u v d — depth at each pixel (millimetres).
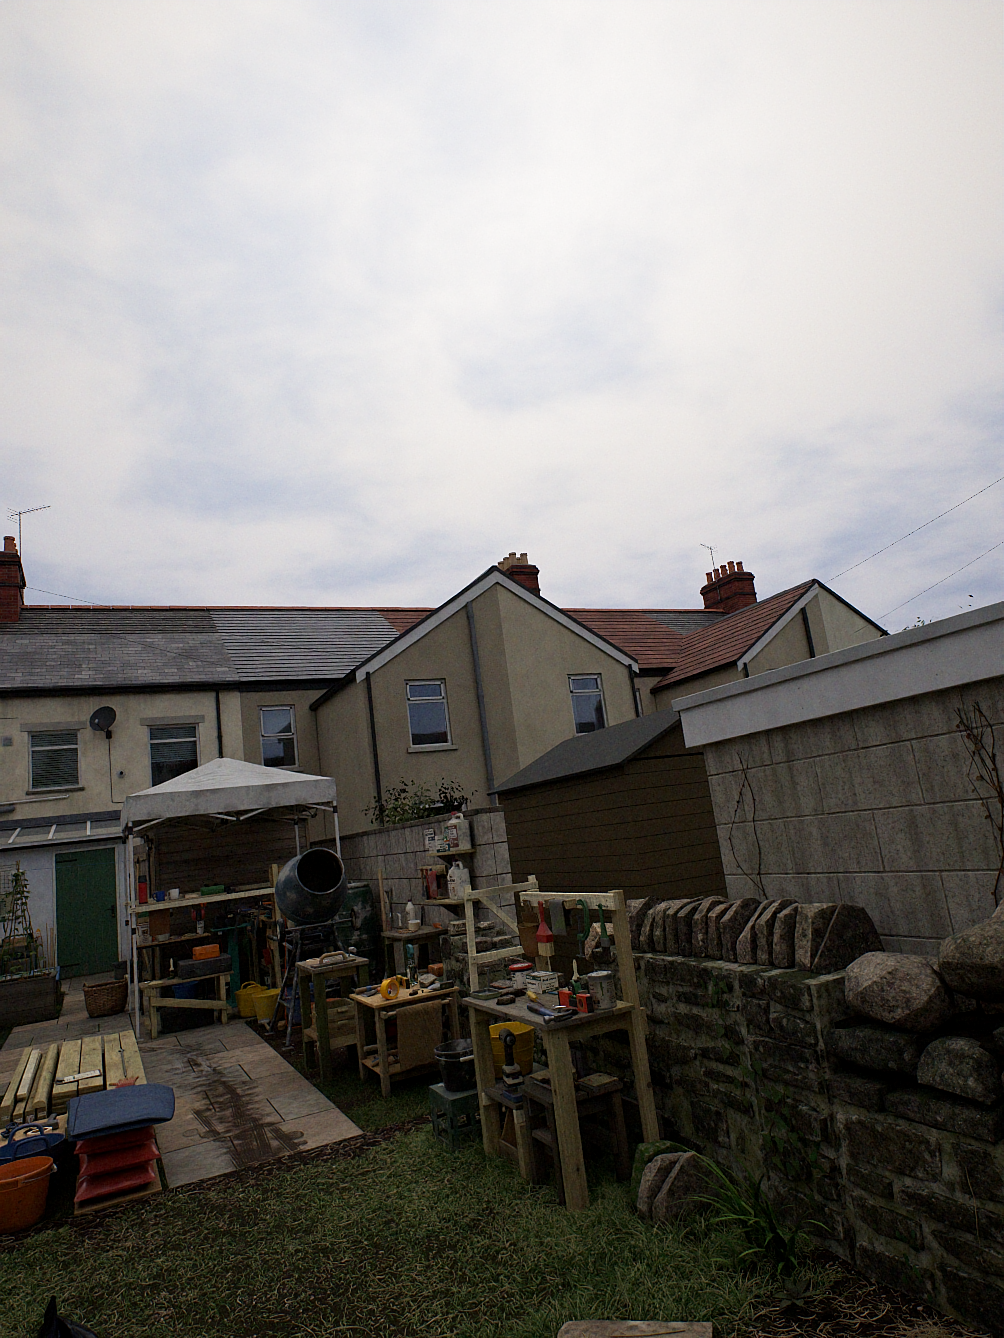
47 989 9498
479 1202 3304
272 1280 2896
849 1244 2519
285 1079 5546
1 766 15611
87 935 13771
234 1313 2711
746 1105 2952
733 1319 2297
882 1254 2417
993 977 2277
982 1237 2158
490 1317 2484
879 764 3030
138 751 16685
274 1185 3735
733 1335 2257
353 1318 2597
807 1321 2293
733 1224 2864
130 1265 3135
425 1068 4996
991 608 2572
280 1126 4573
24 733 15898
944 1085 2261
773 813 3509
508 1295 2614
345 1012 5572
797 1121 2727
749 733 3561
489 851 6067
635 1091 3662
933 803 2844
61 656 17559
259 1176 3857
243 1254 3107
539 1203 3225
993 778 2648
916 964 2467
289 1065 5909
